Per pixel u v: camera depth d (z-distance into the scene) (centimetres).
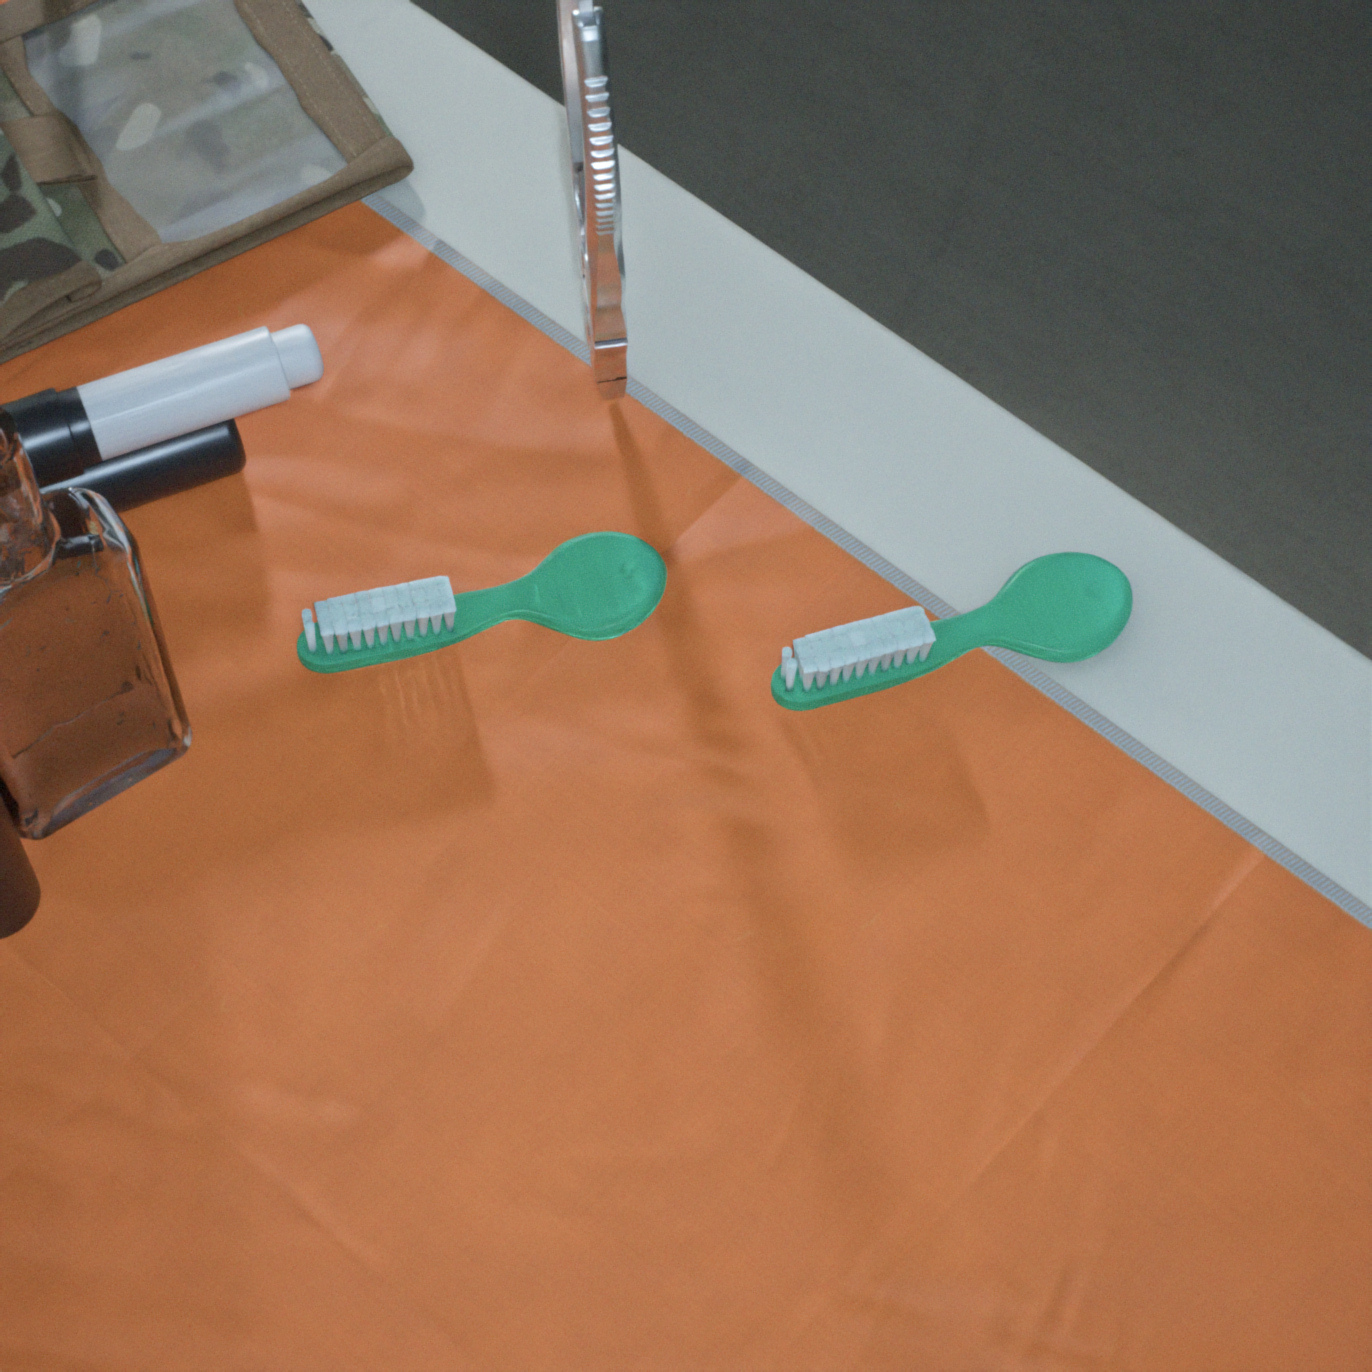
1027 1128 61.8
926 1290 60.2
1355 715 66.4
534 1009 63.3
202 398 66.6
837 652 65.5
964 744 66.1
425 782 65.9
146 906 64.6
